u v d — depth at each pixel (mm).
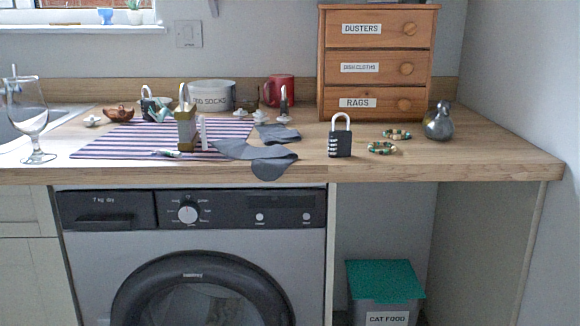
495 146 957
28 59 1364
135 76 1391
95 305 1010
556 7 891
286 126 1116
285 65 1389
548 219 924
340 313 1726
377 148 944
